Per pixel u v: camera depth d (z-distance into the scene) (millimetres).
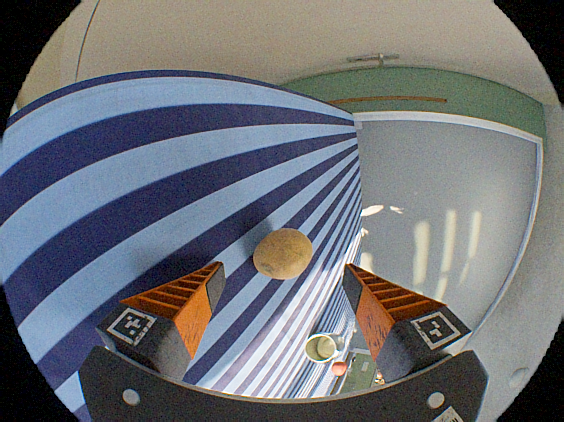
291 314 240
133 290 73
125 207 72
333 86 881
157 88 76
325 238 343
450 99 584
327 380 604
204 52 417
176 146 97
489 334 681
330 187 356
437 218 600
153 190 87
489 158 386
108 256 62
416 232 669
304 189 254
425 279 713
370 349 69
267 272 148
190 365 97
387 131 583
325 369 507
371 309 78
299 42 478
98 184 57
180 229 104
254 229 168
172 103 88
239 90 136
